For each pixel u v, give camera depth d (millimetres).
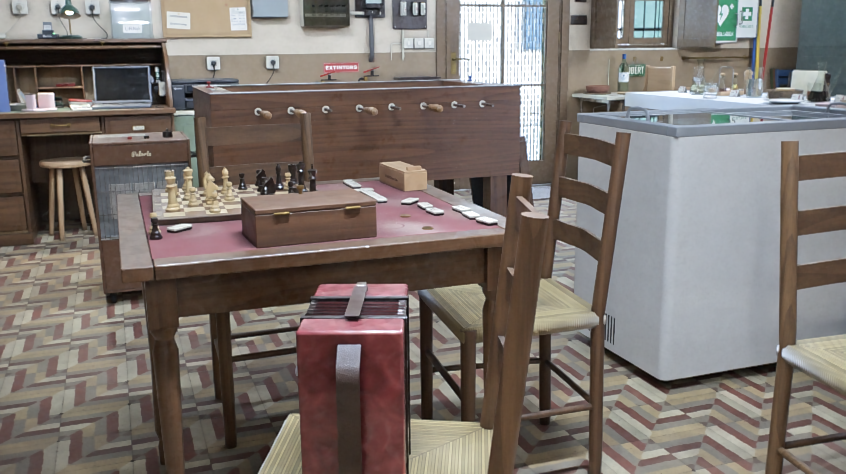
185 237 1674
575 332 3302
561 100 6634
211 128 2571
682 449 2345
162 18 5494
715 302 2714
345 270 1634
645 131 2674
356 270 1642
